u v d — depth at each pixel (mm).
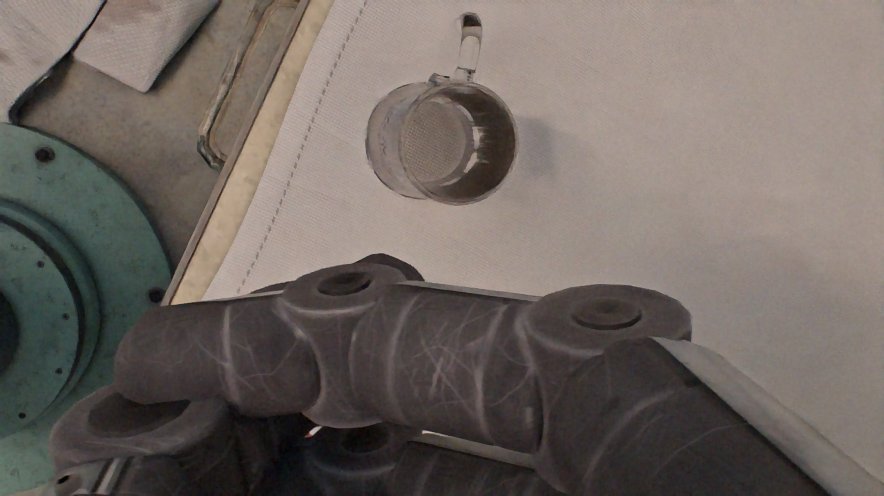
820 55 358
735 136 353
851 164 371
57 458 83
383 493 96
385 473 97
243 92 1129
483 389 81
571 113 332
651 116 342
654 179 347
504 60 321
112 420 87
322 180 309
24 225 992
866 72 366
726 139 353
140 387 89
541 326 79
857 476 53
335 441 104
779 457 54
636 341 72
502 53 320
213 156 388
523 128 327
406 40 309
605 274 348
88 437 85
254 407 92
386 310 88
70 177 1046
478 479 93
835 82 362
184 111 1113
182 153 1121
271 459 99
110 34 1025
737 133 354
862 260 381
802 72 357
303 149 306
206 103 1119
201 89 1114
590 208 341
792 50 354
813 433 60
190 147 1122
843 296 382
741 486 52
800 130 362
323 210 311
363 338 88
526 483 91
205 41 1106
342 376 92
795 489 51
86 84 1076
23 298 967
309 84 302
